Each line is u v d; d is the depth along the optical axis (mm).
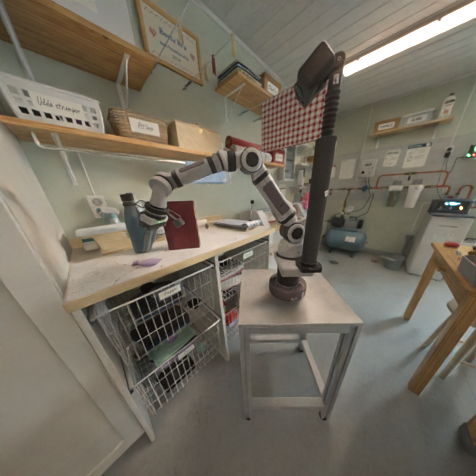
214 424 768
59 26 491
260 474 629
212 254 680
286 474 627
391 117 2048
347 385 902
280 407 727
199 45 979
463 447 677
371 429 736
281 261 568
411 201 2038
